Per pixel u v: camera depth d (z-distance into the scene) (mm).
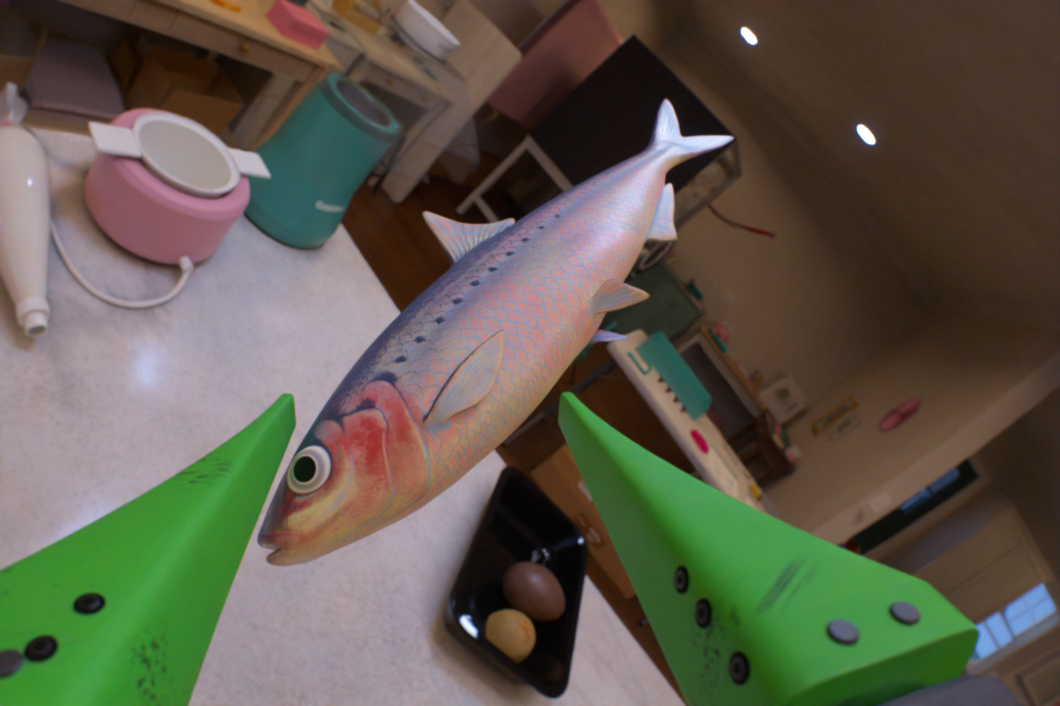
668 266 4986
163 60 1726
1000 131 1751
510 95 3721
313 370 600
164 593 67
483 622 537
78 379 371
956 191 2522
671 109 246
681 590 81
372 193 3298
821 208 4651
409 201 3656
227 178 549
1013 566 3606
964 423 2253
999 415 2144
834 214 4606
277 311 614
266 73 2177
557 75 3852
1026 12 1166
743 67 4631
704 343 4644
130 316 448
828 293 4695
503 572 612
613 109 3604
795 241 4781
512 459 2568
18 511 279
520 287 162
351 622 429
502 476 651
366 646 423
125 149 430
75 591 59
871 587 68
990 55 1484
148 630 60
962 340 3126
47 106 1363
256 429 123
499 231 192
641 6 4255
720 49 4812
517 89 3706
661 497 99
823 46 2781
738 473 2485
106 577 63
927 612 61
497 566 612
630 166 212
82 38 1777
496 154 5061
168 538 76
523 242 178
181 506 85
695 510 94
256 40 1640
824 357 4755
